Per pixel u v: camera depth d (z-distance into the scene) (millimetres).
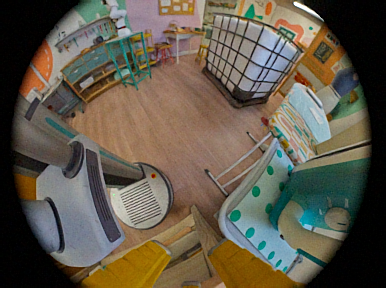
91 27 491
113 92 1447
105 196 164
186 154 1083
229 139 1195
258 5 1029
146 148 1076
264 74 891
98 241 82
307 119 228
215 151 1120
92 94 1306
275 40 463
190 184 963
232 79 1193
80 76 860
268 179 152
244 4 1050
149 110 1291
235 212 128
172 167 1017
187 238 493
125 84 1451
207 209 872
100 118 1202
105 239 95
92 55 771
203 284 83
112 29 760
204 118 1291
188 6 985
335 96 290
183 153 1085
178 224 627
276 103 1669
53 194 88
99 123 1166
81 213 95
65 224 72
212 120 1288
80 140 153
